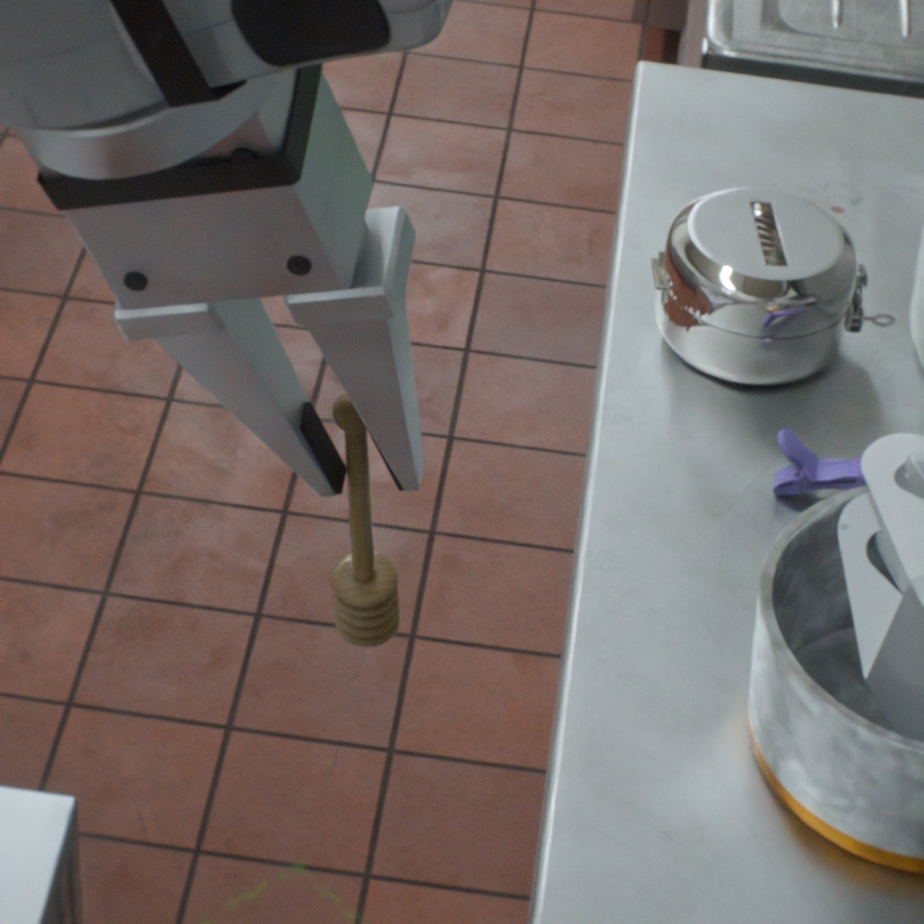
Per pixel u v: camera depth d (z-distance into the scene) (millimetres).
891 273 1333
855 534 1062
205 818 2183
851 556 1060
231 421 2601
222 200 582
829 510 1060
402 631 2383
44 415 2584
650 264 1321
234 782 2218
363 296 612
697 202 1253
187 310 626
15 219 2846
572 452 2606
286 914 2108
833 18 1551
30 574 2401
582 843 1009
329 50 517
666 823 1020
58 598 2379
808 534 1057
